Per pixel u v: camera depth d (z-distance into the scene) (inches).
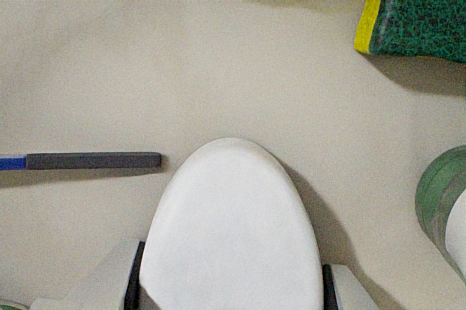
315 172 8.42
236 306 7.60
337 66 7.89
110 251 7.80
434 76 8.00
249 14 7.57
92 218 8.46
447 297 9.25
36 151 8.06
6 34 7.43
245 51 7.75
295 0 7.54
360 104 8.10
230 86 7.92
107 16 7.46
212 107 8.01
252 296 7.57
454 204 7.24
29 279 8.74
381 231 8.79
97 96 7.84
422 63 7.93
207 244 7.37
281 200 7.35
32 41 7.50
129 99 7.89
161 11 7.49
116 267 7.47
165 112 7.99
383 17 6.70
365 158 8.38
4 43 7.47
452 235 7.13
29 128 7.93
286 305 7.64
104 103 7.89
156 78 7.81
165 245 7.33
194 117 8.04
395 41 6.77
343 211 8.65
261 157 7.38
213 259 7.41
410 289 9.16
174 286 7.47
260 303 7.60
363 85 8.01
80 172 8.21
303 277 7.54
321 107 8.09
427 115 8.20
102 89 7.81
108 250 8.65
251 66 7.83
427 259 9.00
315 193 8.53
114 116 7.96
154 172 8.28
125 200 8.40
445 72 7.99
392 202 8.64
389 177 8.50
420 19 6.71
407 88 8.05
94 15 7.44
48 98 7.80
